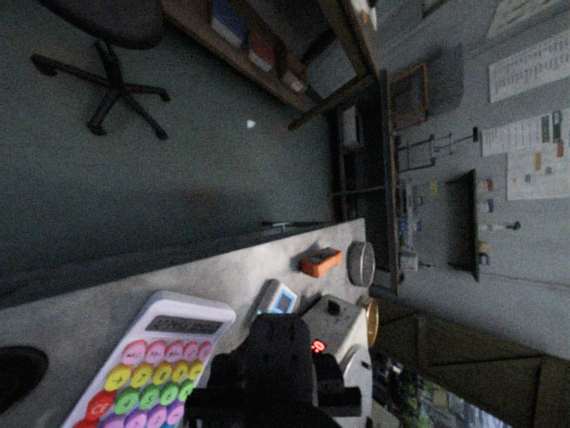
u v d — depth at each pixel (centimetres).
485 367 151.5
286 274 32.1
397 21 122.0
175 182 88.1
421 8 114.7
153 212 80.3
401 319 200.1
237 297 23.6
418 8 114.6
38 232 55.4
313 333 28.1
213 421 12.7
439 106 153.4
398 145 203.5
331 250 40.0
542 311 137.9
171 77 88.0
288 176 163.0
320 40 129.0
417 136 194.3
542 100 131.2
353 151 250.6
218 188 106.7
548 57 127.4
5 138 51.2
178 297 16.6
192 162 95.0
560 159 127.0
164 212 83.8
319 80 173.2
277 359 9.5
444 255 183.5
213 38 83.9
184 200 91.1
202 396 12.9
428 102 151.9
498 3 114.4
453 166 173.1
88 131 64.9
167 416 15.3
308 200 189.6
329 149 237.3
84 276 20.7
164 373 15.1
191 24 75.8
